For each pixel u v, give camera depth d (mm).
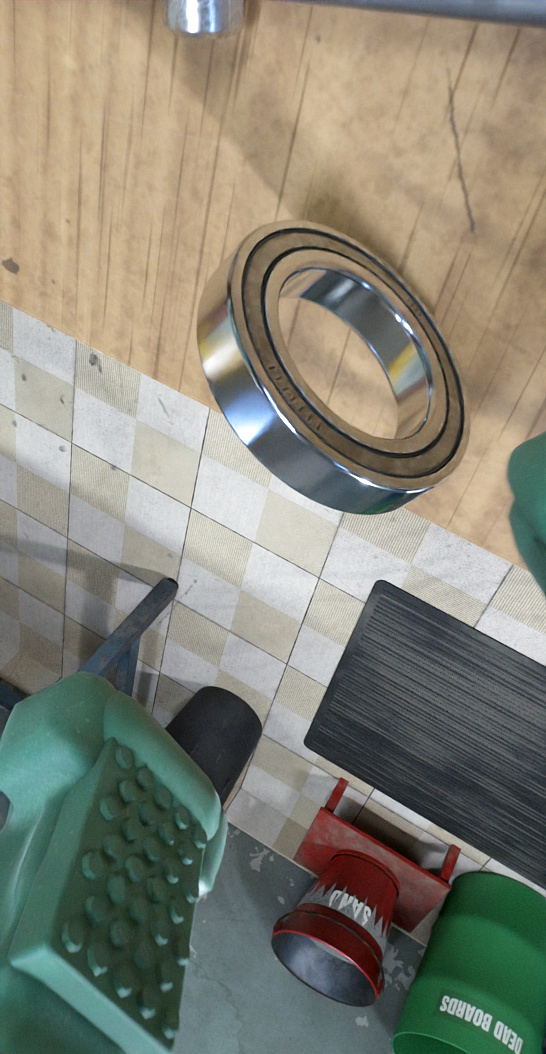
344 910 1840
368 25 206
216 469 1630
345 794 2071
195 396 304
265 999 1953
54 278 304
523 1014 1728
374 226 235
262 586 1766
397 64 208
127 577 1983
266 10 215
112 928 91
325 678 1843
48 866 93
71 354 1639
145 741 111
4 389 1799
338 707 1873
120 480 1789
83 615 2175
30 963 83
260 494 1612
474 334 239
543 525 84
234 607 1853
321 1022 1943
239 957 2005
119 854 97
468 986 1744
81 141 265
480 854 1945
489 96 202
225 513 1690
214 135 242
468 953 1805
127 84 246
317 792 2127
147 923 97
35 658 2439
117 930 91
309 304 259
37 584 2196
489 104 203
